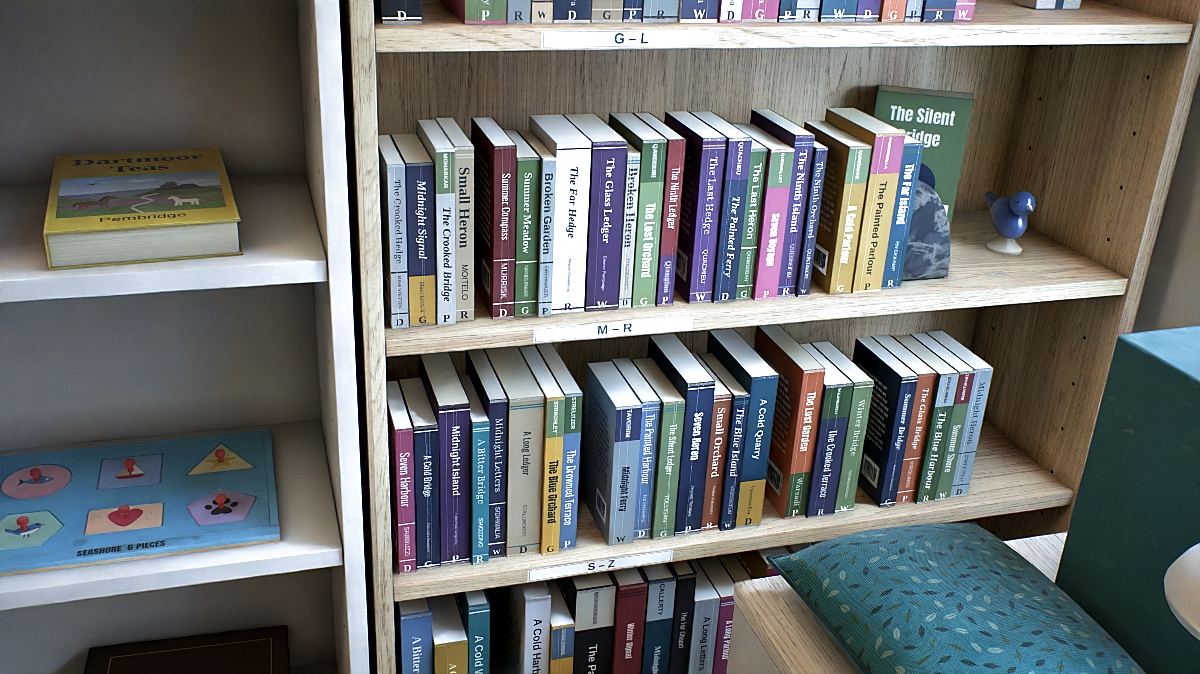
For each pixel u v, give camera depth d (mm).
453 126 1137
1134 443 1028
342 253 1029
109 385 1308
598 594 1337
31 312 1250
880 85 1405
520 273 1141
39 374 1280
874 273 1256
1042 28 1168
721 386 1289
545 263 1138
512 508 1252
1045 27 1169
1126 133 1325
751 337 1533
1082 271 1355
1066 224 1434
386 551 1195
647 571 1371
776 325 1401
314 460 1312
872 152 1194
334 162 993
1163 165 1280
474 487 1220
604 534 1315
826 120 1283
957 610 988
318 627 1525
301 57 1177
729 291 1215
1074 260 1389
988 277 1323
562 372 1258
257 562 1138
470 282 1130
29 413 1295
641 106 1354
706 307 1205
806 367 1297
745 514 1344
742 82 1379
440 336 1117
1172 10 1246
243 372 1348
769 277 1220
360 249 1053
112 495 1211
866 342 1416
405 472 1190
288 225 1112
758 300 1229
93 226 987
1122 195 1339
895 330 1598
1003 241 1400
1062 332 1458
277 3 1193
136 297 1276
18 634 1403
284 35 1207
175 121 1211
